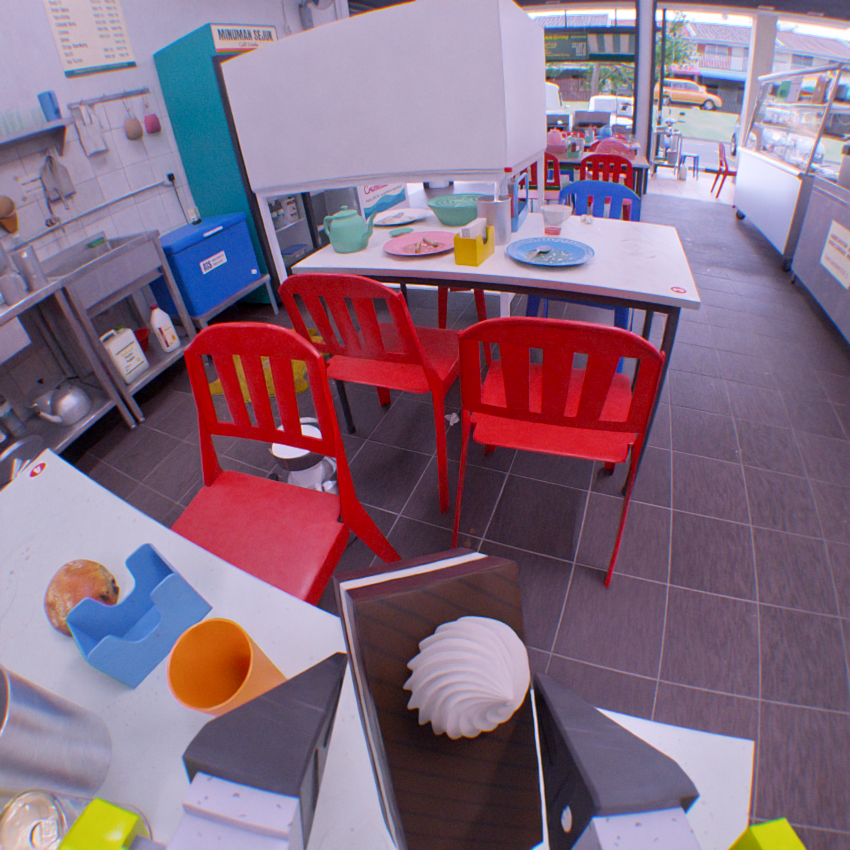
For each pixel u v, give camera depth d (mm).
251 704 88
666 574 1117
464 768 108
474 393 894
